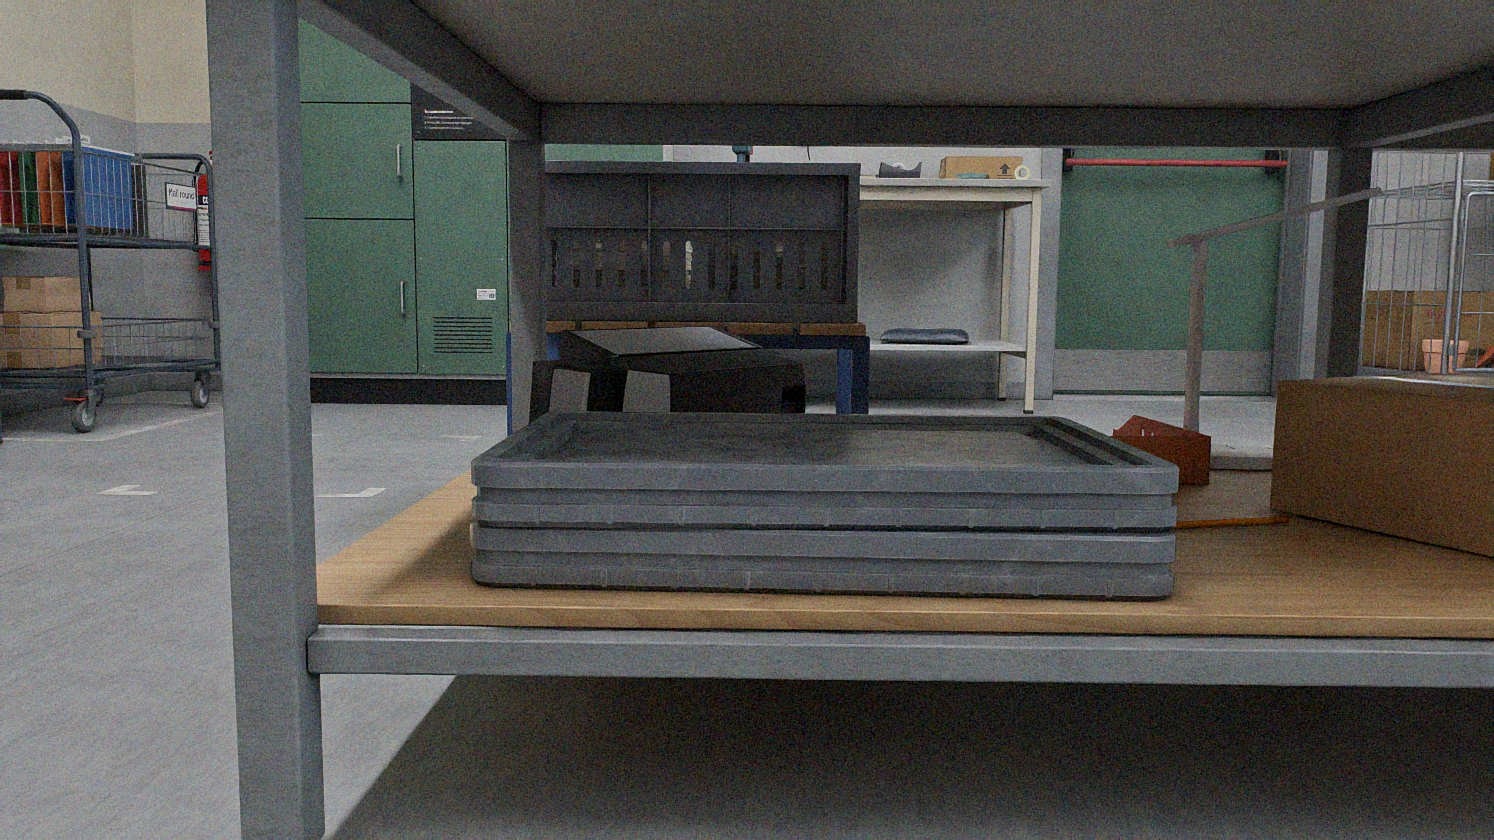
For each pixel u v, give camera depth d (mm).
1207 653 912
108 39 4616
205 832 1005
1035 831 1021
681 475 975
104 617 1637
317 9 973
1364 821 1046
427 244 4378
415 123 4327
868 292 4877
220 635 1559
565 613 947
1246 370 5103
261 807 917
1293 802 1084
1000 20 1257
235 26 848
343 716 1274
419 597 969
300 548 908
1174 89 1684
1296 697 1362
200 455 3143
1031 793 1098
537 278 1891
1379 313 4628
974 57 1462
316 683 944
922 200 4285
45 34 4210
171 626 1598
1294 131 1857
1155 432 1731
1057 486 976
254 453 884
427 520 1281
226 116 855
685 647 916
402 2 1166
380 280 4391
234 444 883
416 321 4414
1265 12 1209
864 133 1864
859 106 1860
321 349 4425
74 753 1168
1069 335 5094
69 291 3736
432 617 949
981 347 4356
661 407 1566
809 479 975
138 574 1876
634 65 1538
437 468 2963
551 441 1166
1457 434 1170
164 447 3285
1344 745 1220
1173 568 1094
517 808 1056
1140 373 5109
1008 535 974
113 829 1008
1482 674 912
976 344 4469
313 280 4395
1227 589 1020
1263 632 944
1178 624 944
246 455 884
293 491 893
